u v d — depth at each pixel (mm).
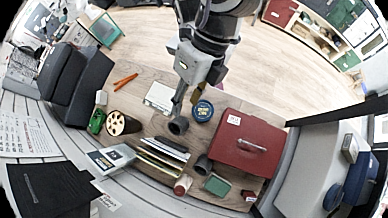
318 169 241
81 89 435
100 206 175
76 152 316
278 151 363
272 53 1455
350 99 1241
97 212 129
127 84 535
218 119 483
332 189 171
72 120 425
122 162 361
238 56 1469
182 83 231
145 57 1555
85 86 454
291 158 399
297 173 329
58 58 260
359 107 123
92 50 434
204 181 442
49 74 250
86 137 474
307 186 252
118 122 353
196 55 169
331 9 545
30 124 173
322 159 241
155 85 518
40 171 67
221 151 377
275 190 383
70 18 1993
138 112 508
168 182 455
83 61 395
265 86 1386
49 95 268
